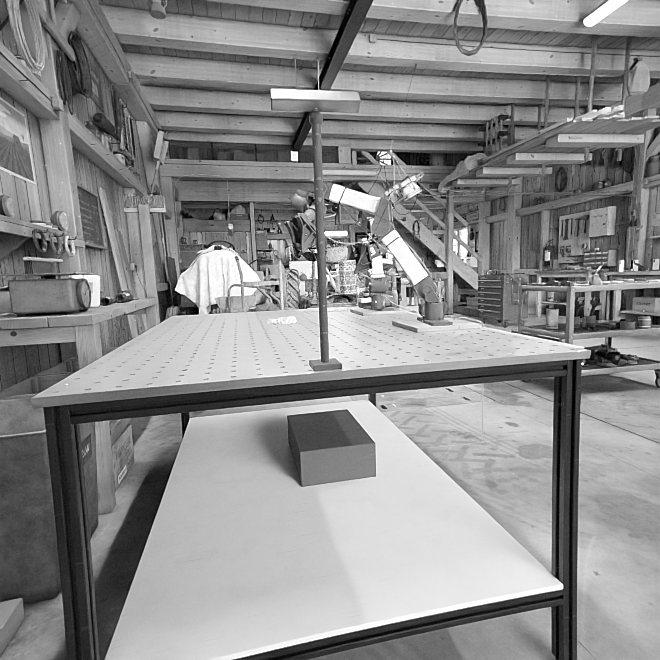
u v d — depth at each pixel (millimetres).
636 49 5670
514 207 9248
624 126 4964
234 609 980
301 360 954
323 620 940
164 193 7700
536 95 6399
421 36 5040
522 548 1156
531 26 4534
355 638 936
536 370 957
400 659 1102
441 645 1138
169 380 809
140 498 1938
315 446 1538
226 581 1068
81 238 2897
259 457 1771
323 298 846
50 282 1729
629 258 6719
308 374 825
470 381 915
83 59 3611
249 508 1389
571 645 1055
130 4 4330
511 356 918
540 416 2804
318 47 4811
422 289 1396
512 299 6789
